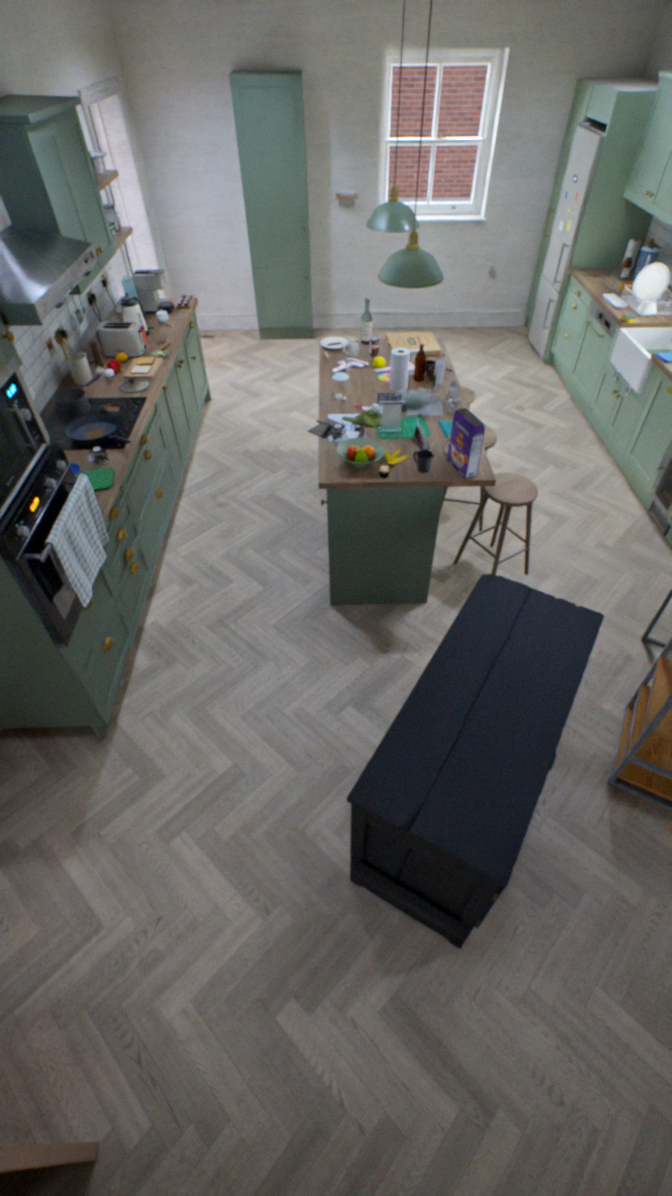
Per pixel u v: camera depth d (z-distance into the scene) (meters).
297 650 3.235
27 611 2.121
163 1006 2.084
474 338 6.330
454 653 2.123
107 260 3.539
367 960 2.181
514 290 6.313
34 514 2.058
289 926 2.261
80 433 3.131
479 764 1.814
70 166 3.078
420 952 2.200
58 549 2.098
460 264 6.103
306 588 3.580
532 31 4.851
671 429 3.760
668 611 3.448
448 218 5.792
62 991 2.118
